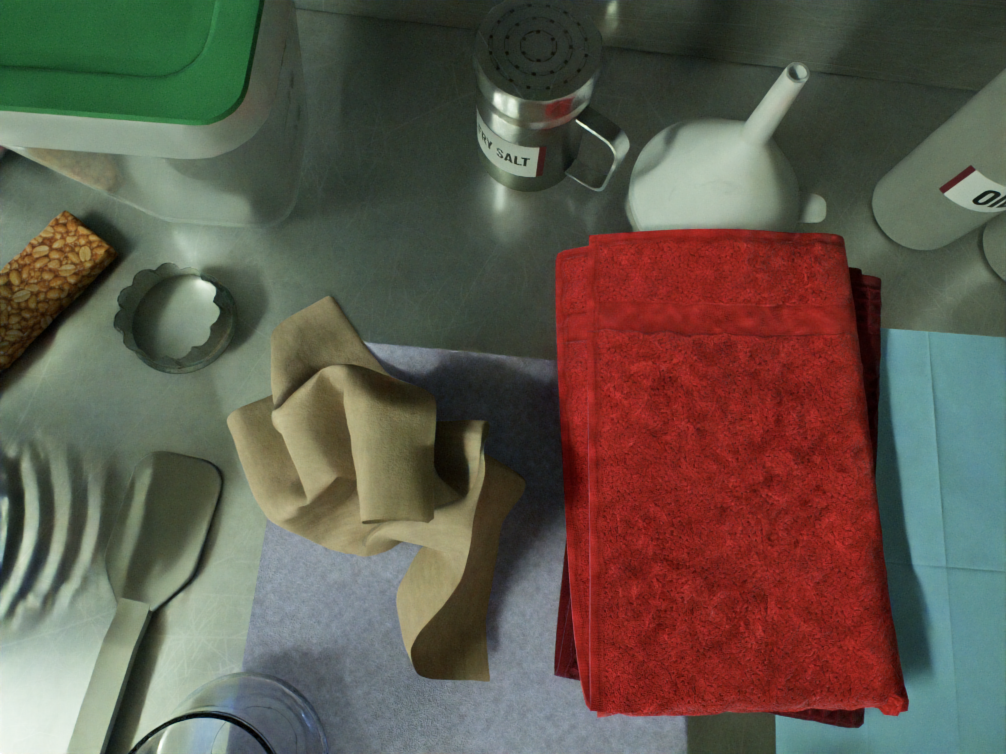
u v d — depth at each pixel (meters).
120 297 0.397
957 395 0.411
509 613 0.376
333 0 0.455
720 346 0.388
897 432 0.405
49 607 0.375
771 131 0.354
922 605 0.382
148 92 0.237
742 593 0.356
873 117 0.456
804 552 0.362
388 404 0.323
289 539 0.383
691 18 0.429
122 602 0.369
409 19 0.463
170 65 0.248
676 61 0.464
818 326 0.389
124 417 0.400
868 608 0.352
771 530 0.365
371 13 0.462
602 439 0.373
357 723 0.361
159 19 0.253
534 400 0.404
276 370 0.384
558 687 0.367
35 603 0.375
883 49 0.434
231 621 0.375
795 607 0.355
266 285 0.421
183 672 0.368
